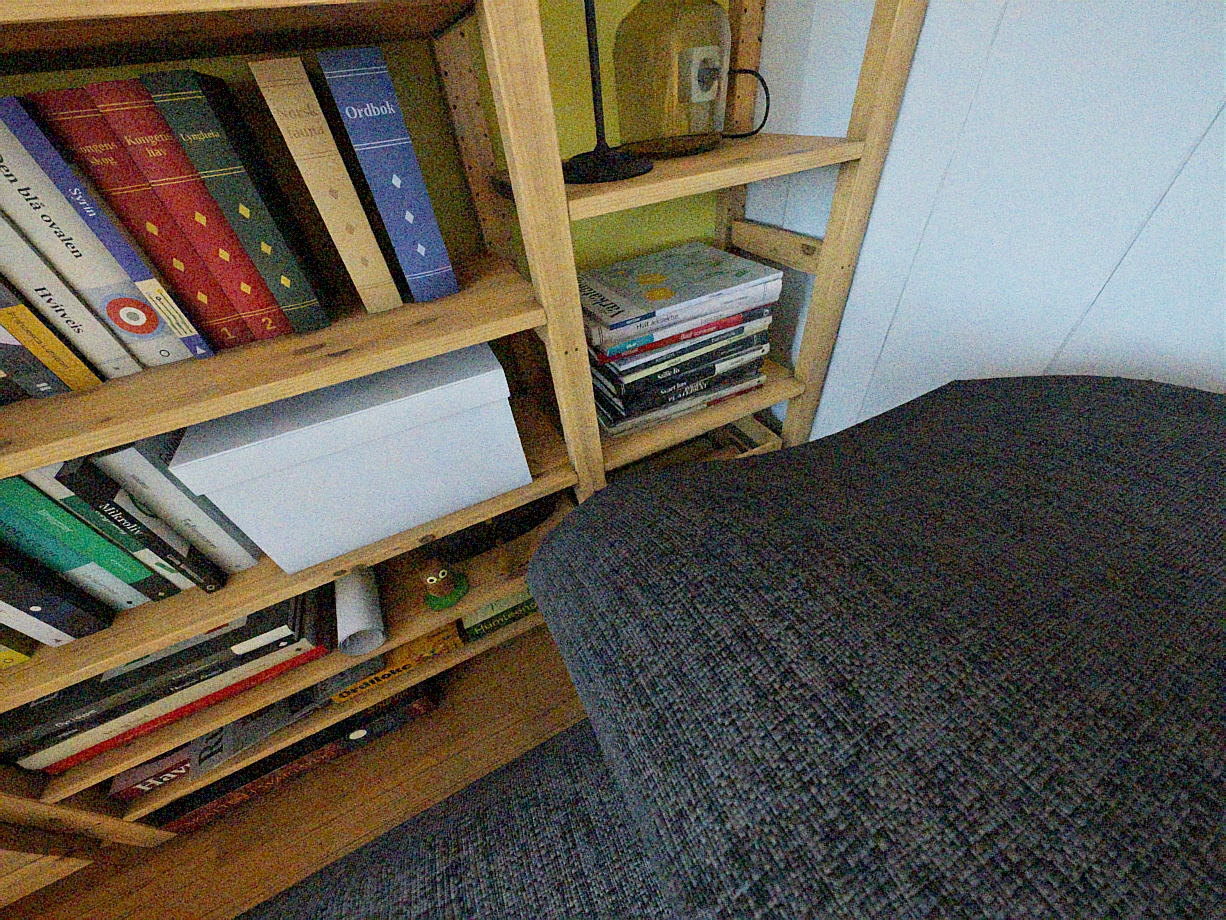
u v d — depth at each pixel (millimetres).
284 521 517
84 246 391
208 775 686
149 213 397
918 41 501
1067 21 398
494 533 791
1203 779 123
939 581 181
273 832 720
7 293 379
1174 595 183
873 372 708
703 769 150
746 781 142
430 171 618
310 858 691
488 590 743
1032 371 516
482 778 273
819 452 329
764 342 744
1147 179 389
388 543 587
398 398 488
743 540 204
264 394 410
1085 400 315
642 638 187
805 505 229
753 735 148
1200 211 370
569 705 825
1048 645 157
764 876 128
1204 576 192
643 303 612
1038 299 487
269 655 629
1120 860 109
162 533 492
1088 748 128
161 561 527
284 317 487
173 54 417
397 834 250
